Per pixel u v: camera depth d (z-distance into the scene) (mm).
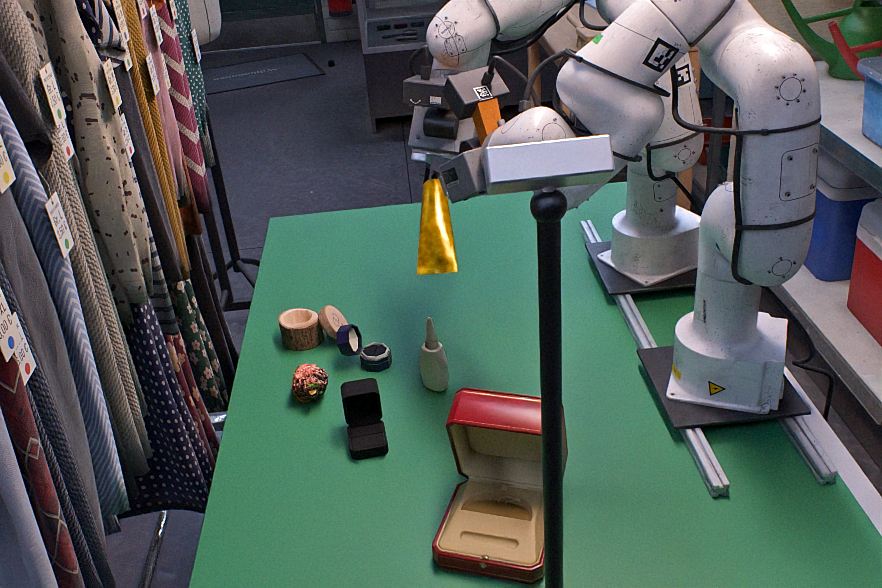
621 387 1217
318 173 3923
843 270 2420
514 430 939
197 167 1620
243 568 980
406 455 1126
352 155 4087
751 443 1097
